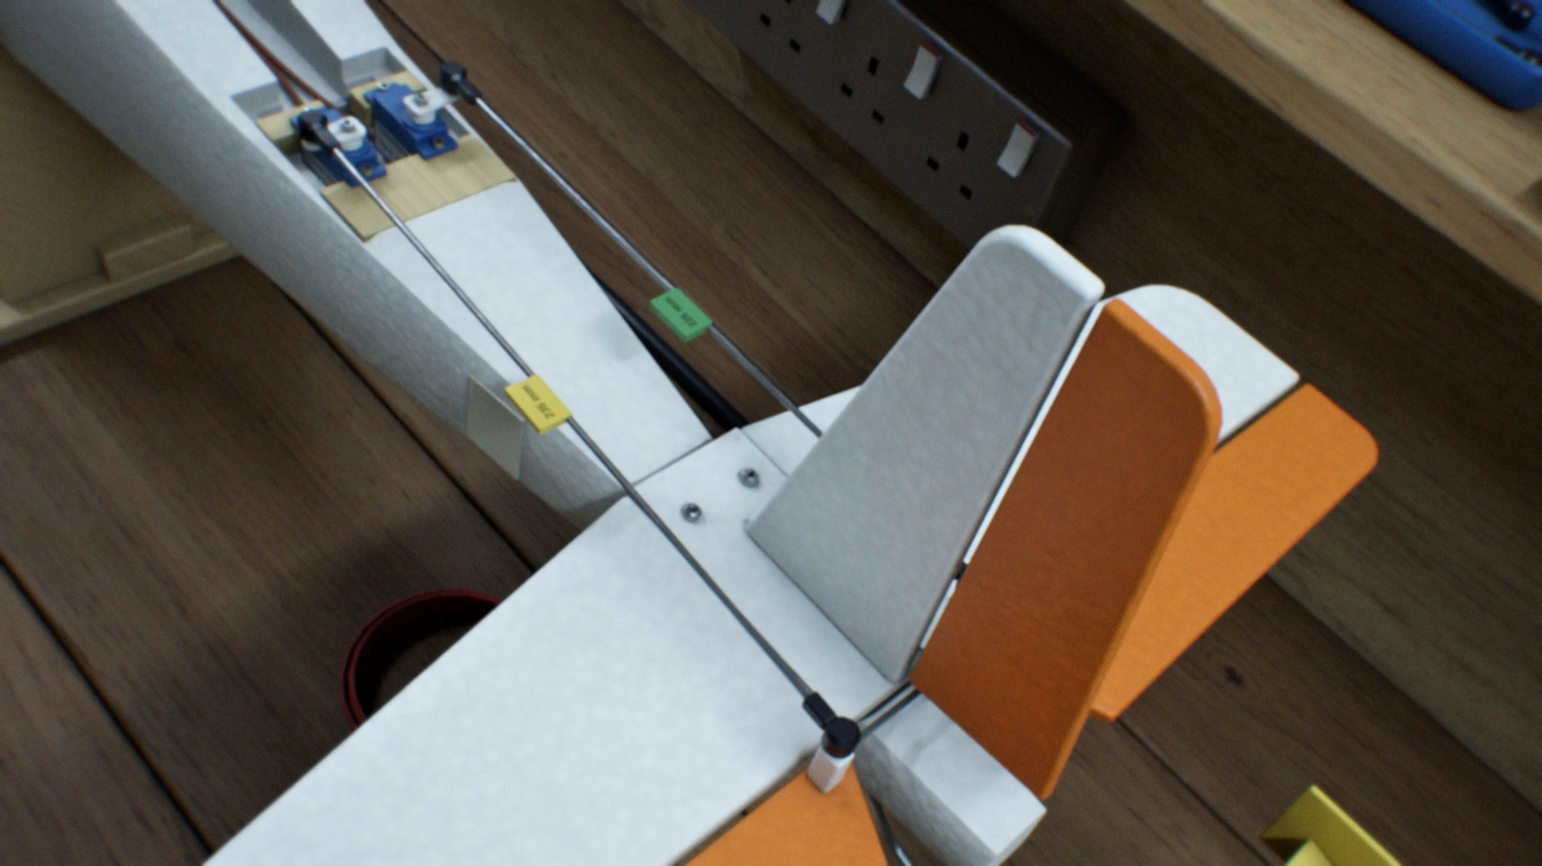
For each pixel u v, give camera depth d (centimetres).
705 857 33.8
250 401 66.6
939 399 31.0
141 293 69.1
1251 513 43.9
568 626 36.7
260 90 46.3
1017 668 33.3
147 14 46.4
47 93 59.8
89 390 65.3
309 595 61.2
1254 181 62.9
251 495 63.6
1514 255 43.4
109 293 67.7
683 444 41.8
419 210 44.3
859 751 38.1
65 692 56.7
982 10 68.5
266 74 46.4
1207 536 43.0
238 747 56.7
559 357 42.4
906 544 34.2
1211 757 65.3
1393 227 59.3
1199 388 25.9
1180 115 64.1
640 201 79.9
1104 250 70.5
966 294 28.9
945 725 37.9
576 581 37.6
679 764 35.0
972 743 37.7
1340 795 65.4
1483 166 44.0
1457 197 43.9
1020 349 28.5
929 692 36.4
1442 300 59.1
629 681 36.1
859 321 77.6
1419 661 68.0
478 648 35.9
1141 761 64.4
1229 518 43.6
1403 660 68.6
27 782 54.4
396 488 65.3
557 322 43.1
